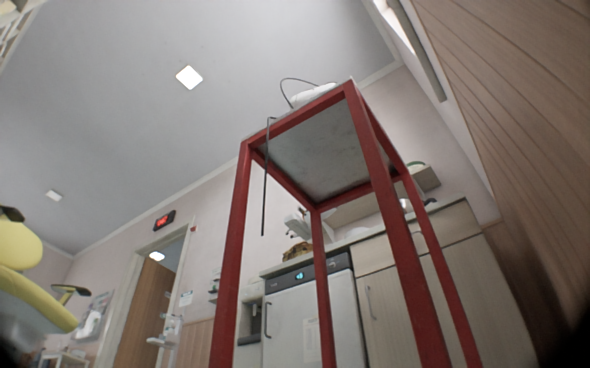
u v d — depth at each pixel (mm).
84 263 4750
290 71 2852
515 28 303
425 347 341
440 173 1849
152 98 3035
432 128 2102
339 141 970
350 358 1025
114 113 3149
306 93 1251
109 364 2863
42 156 3558
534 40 276
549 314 1067
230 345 530
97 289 3845
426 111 2233
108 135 3345
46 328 934
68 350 3092
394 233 467
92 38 2604
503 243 1373
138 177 3799
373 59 2777
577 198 356
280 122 900
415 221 1216
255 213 2758
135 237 4077
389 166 1046
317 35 2628
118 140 3395
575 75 232
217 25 2564
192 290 2516
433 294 1000
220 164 3653
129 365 2999
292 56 2754
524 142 489
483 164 1167
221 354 504
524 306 1155
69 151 3503
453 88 920
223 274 632
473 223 1062
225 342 524
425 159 1983
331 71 2855
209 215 3230
